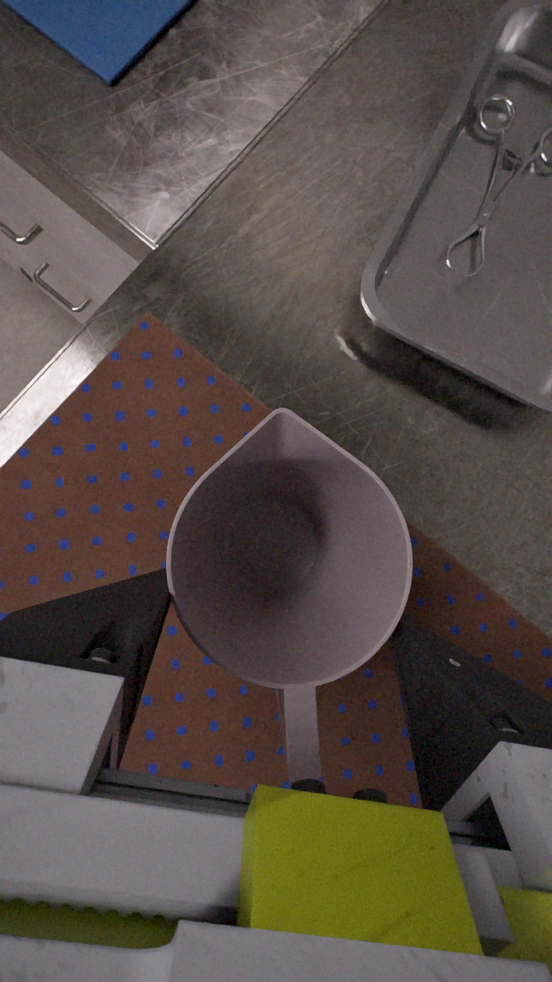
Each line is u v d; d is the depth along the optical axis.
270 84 0.272
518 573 0.252
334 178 0.268
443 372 0.261
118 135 0.262
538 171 0.276
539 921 0.069
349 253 0.264
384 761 0.236
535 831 0.074
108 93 0.264
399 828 0.058
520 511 0.255
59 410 0.243
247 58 0.272
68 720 0.071
